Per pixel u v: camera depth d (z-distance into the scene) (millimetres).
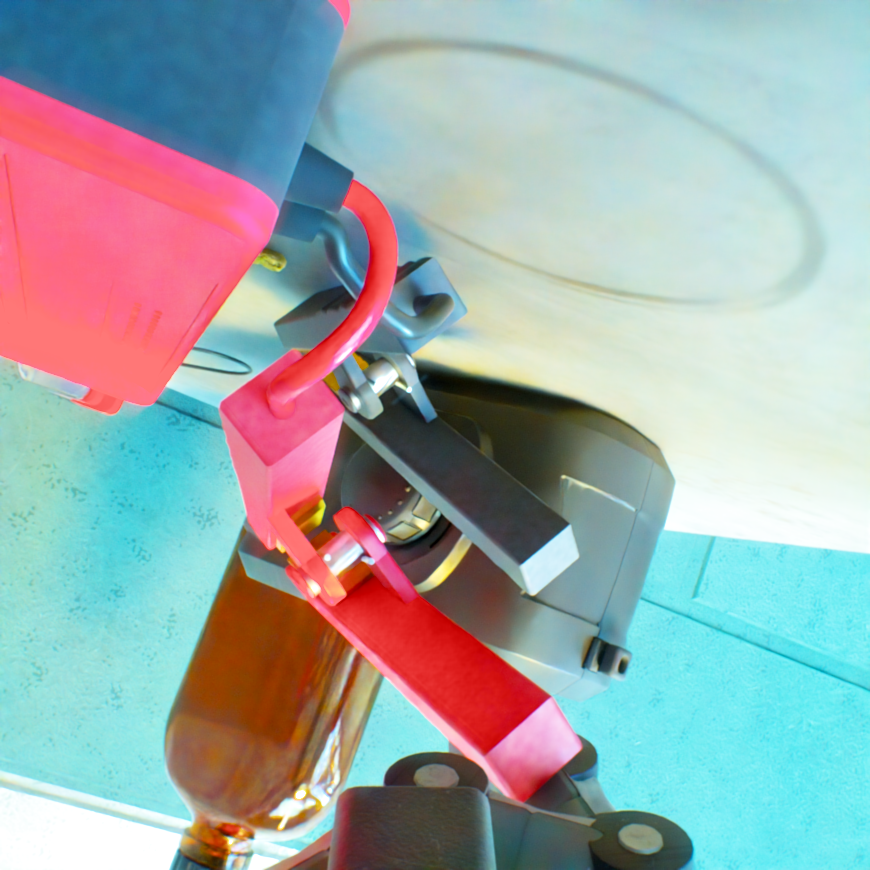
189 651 646
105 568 629
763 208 155
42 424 617
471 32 137
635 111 142
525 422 301
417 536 302
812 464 281
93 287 179
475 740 180
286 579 335
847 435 246
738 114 134
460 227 205
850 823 830
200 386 560
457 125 164
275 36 131
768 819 801
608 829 144
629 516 302
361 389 259
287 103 131
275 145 131
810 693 817
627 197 167
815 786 818
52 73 122
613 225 179
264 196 130
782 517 359
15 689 609
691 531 452
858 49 114
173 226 134
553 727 182
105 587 628
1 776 609
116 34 125
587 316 230
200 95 127
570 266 205
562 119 151
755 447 285
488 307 249
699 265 183
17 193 141
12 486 611
